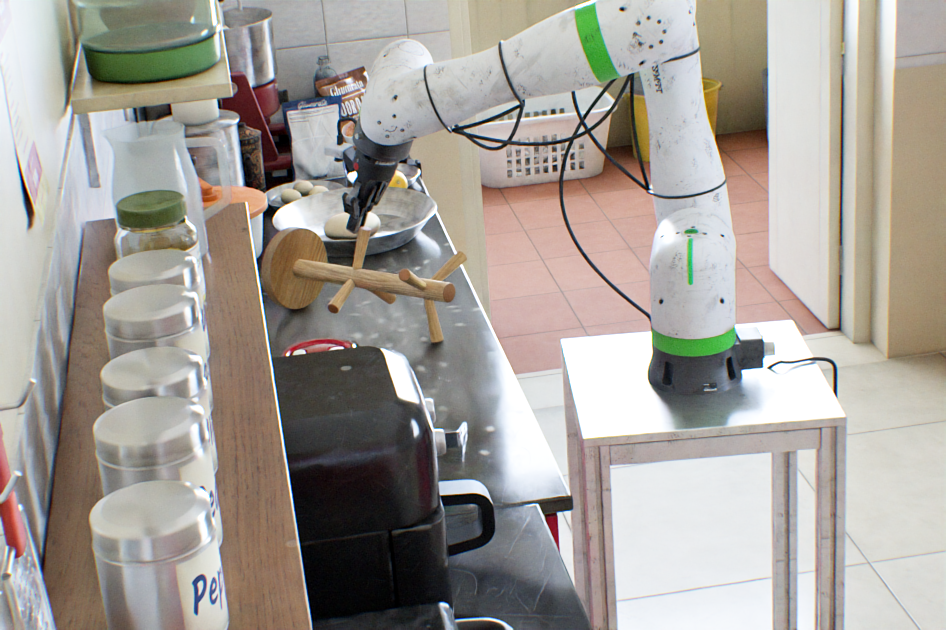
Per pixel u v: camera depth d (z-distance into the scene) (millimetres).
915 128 4541
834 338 4937
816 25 4747
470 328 2998
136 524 1173
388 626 1937
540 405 4669
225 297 1845
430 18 4216
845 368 4745
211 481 1323
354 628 1939
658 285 2730
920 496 4061
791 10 4934
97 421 1312
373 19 4194
